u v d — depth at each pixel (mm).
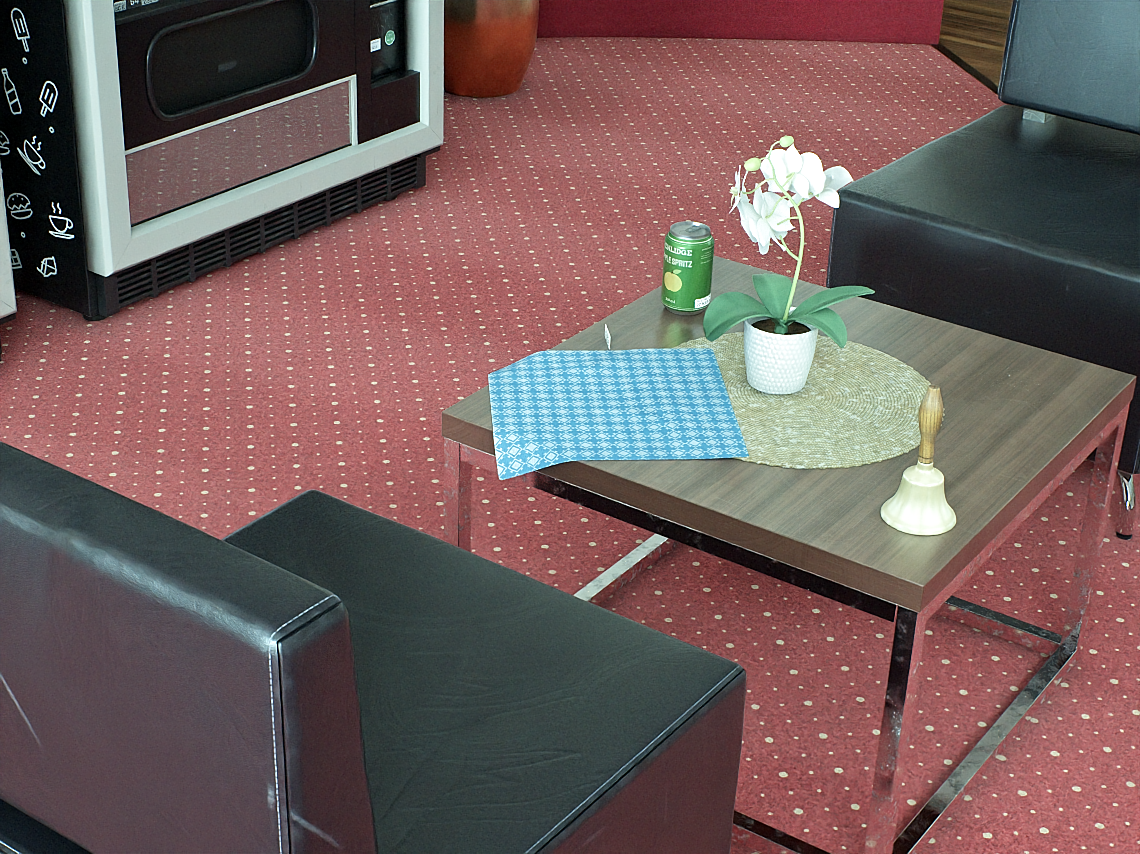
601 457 2168
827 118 4719
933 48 5314
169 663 1323
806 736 2444
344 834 1371
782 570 2050
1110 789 2366
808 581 2035
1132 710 2518
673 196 4189
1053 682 2530
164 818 1403
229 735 1314
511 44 4682
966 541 2029
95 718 1406
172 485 2969
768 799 2327
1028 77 3295
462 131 4535
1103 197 3035
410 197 4129
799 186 2229
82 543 1345
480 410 2265
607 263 3833
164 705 1346
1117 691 2556
